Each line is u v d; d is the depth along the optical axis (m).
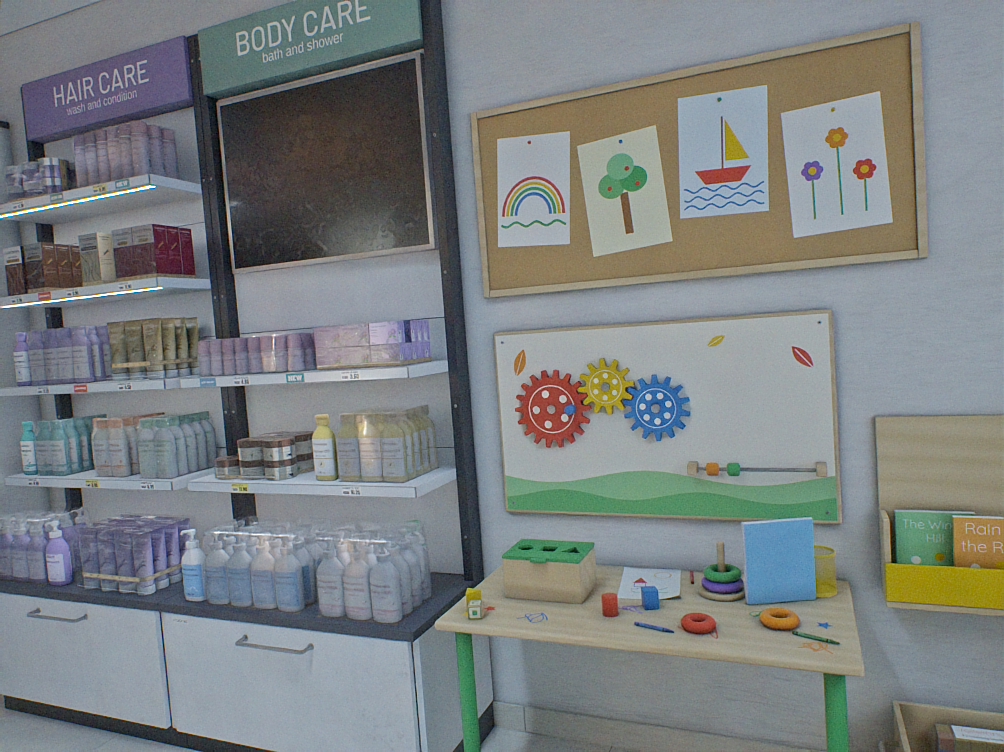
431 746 1.784
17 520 2.345
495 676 2.129
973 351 1.591
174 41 2.289
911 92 1.586
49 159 2.352
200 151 2.304
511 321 2.015
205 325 2.415
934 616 1.665
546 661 2.060
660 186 1.813
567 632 1.547
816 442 1.713
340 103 2.102
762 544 1.612
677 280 1.815
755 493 1.778
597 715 2.013
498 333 2.013
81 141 2.287
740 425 1.778
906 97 1.590
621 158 1.845
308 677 1.867
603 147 1.861
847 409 1.700
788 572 1.617
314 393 2.263
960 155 1.570
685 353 1.816
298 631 1.867
